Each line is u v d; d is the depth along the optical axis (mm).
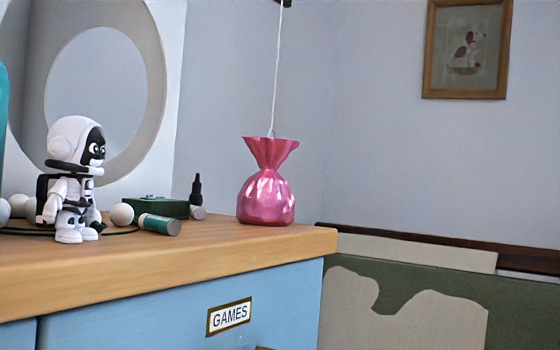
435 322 1571
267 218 663
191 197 998
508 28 1809
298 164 1896
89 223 466
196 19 1373
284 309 626
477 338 1516
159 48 815
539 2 1801
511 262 1601
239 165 1583
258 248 546
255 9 1600
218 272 489
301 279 658
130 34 839
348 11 2077
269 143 667
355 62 2058
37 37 922
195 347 487
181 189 1368
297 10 1817
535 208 1783
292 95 1826
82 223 434
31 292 326
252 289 563
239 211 678
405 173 1964
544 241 1768
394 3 2004
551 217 1762
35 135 916
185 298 470
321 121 2030
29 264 326
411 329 1590
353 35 2065
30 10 931
